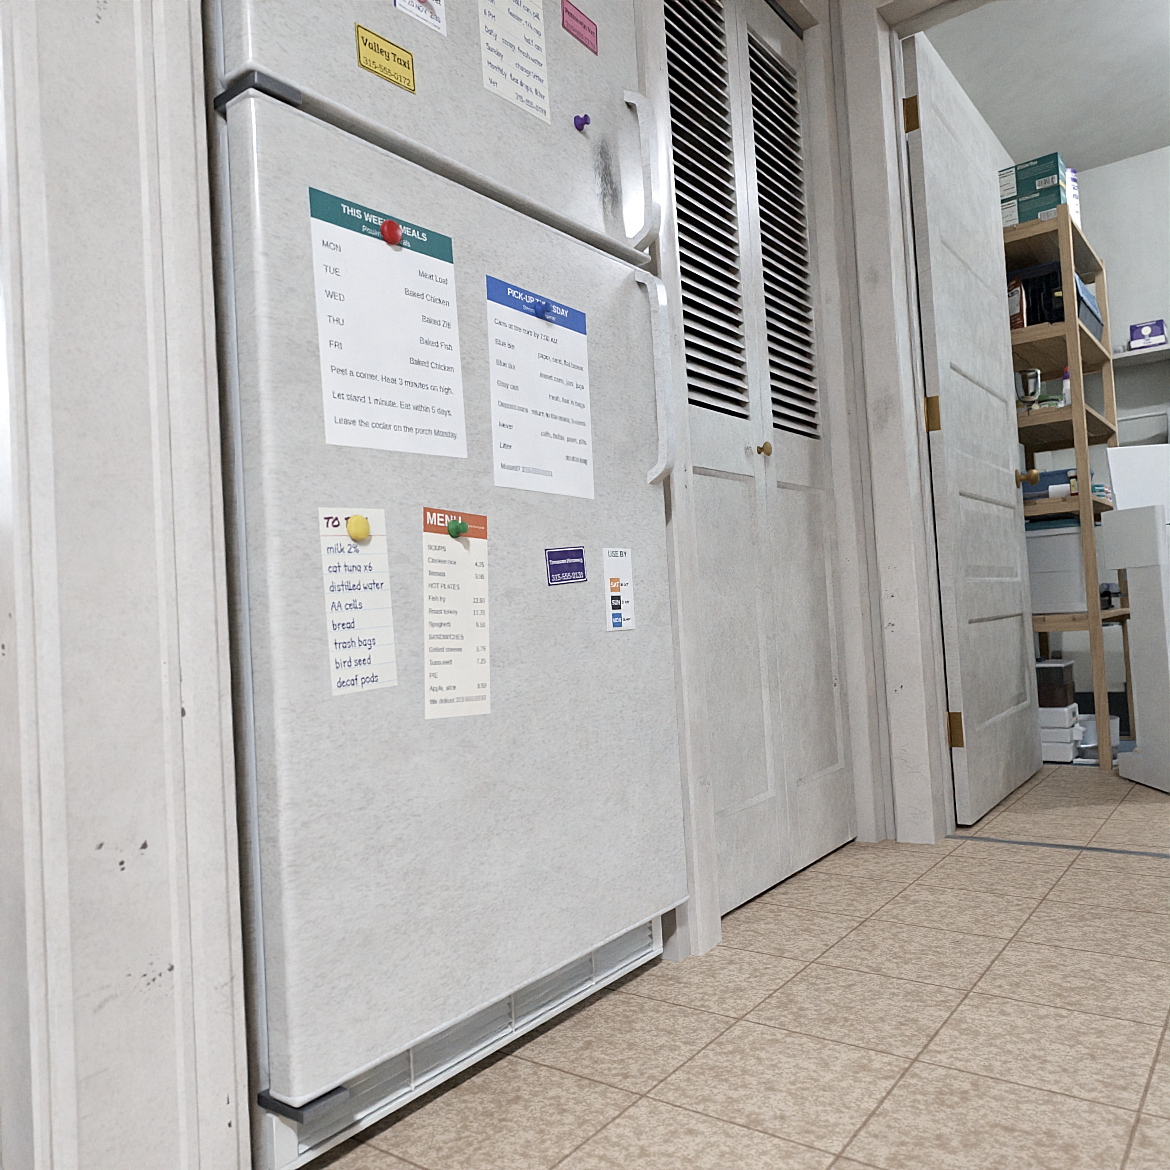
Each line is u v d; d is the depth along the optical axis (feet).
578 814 4.343
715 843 5.553
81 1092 2.666
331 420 3.375
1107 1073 3.775
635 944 4.972
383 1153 3.500
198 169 3.122
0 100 2.690
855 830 7.584
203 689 2.997
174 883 2.913
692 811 5.344
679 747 5.378
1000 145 12.979
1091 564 10.076
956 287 8.604
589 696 4.471
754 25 7.108
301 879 3.149
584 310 4.653
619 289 4.913
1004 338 10.056
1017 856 6.936
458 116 4.022
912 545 7.494
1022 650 9.762
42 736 2.658
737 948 5.390
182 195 3.057
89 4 2.903
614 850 4.544
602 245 4.917
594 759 4.468
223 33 3.301
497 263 4.157
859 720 7.626
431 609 3.698
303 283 3.322
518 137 4.336
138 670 2.880
